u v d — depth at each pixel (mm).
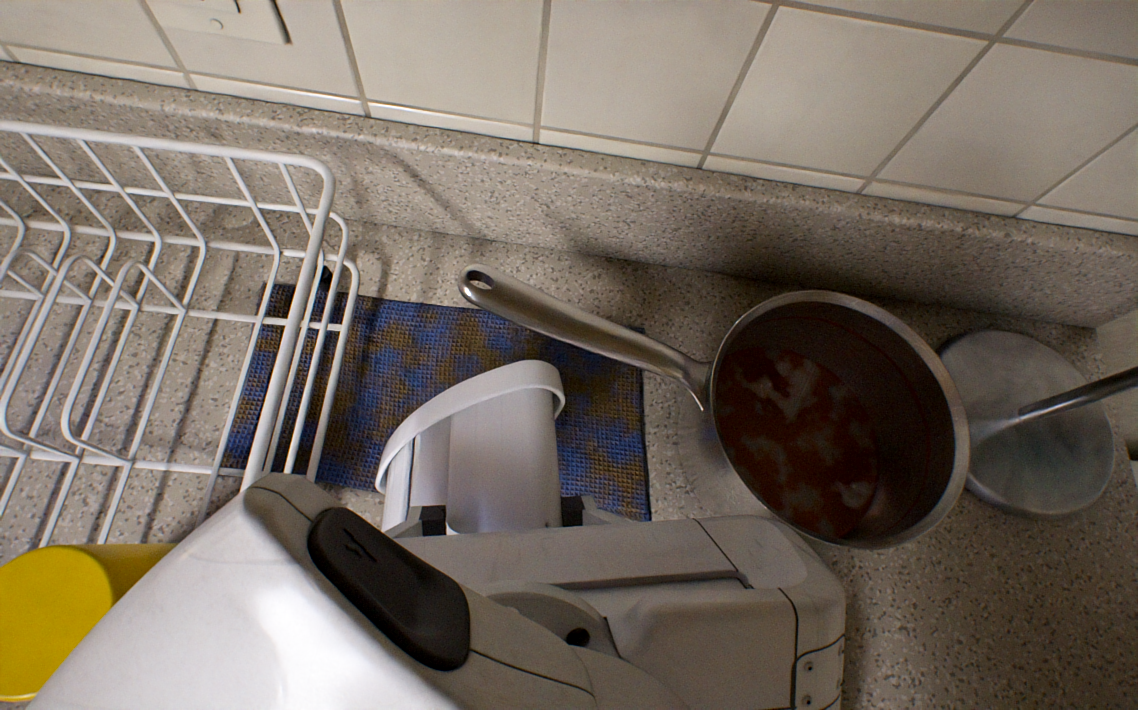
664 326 465
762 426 437
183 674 86
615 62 335
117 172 447
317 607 86
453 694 85
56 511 353
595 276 476
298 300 310
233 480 392
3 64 378
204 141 403
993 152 366
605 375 442
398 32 332
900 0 285
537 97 366
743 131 372
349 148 394
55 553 256
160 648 87
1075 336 499
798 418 442
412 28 329
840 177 400
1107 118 334
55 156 437
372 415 414
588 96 360
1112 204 395
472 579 185
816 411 445
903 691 383
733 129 371
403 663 85
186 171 437
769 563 190
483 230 465
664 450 428
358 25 331
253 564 87
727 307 477
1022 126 345
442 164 398
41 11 346
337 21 331
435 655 89
